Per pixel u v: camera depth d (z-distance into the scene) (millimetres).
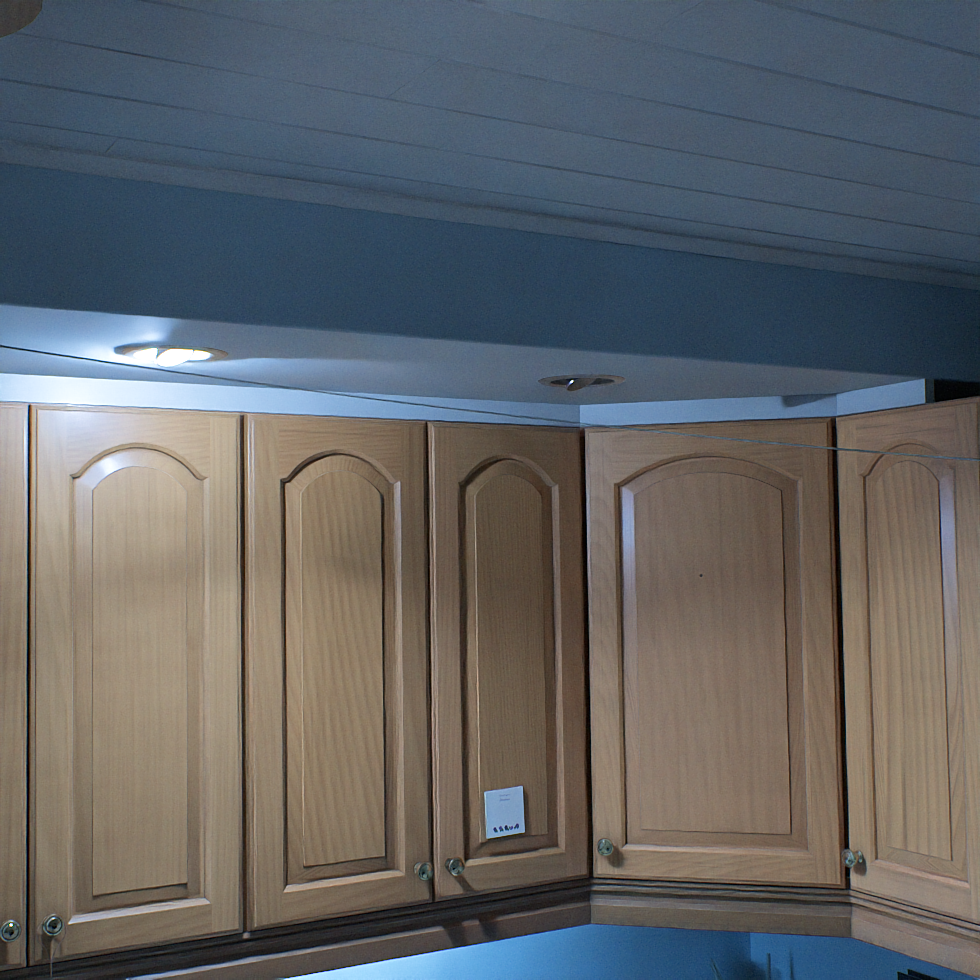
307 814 1990
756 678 2183
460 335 1624
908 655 2028
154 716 1884
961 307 2076
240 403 1991
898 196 1620
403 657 2083
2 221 1362
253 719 1958
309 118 1303
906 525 2035
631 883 2226
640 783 2223
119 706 1861
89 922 1823
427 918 2096
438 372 1883
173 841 1888
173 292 1447
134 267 1427
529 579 2208
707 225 1741
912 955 2023
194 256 1461
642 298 1766
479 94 1244
